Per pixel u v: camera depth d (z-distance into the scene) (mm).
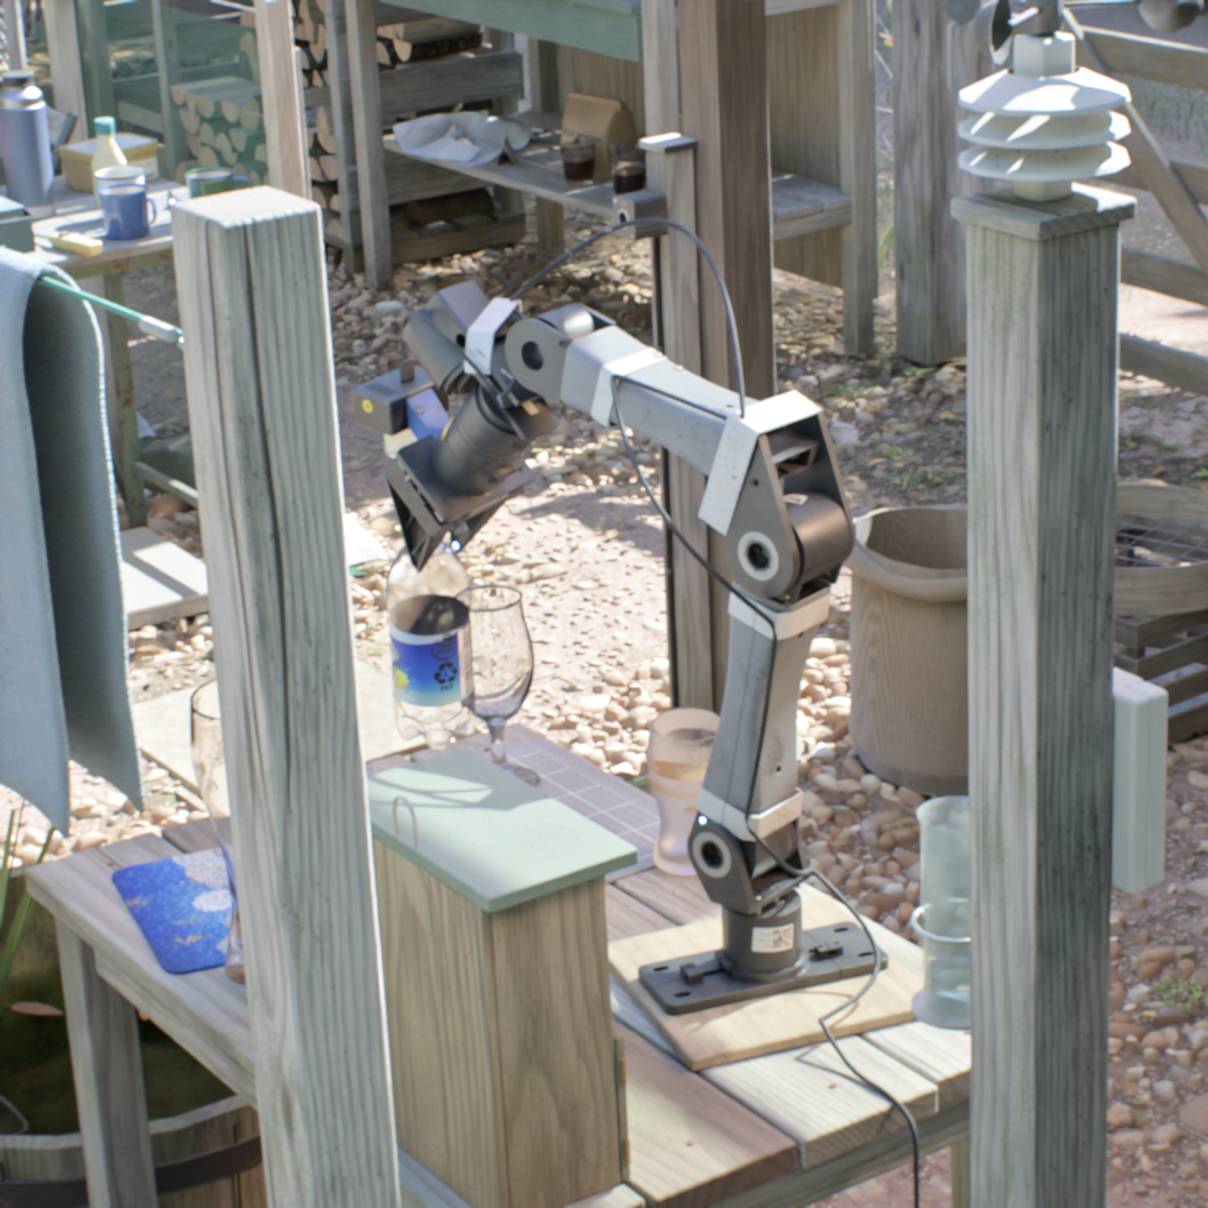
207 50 8281
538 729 4855
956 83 6321
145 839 2725
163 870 2656
